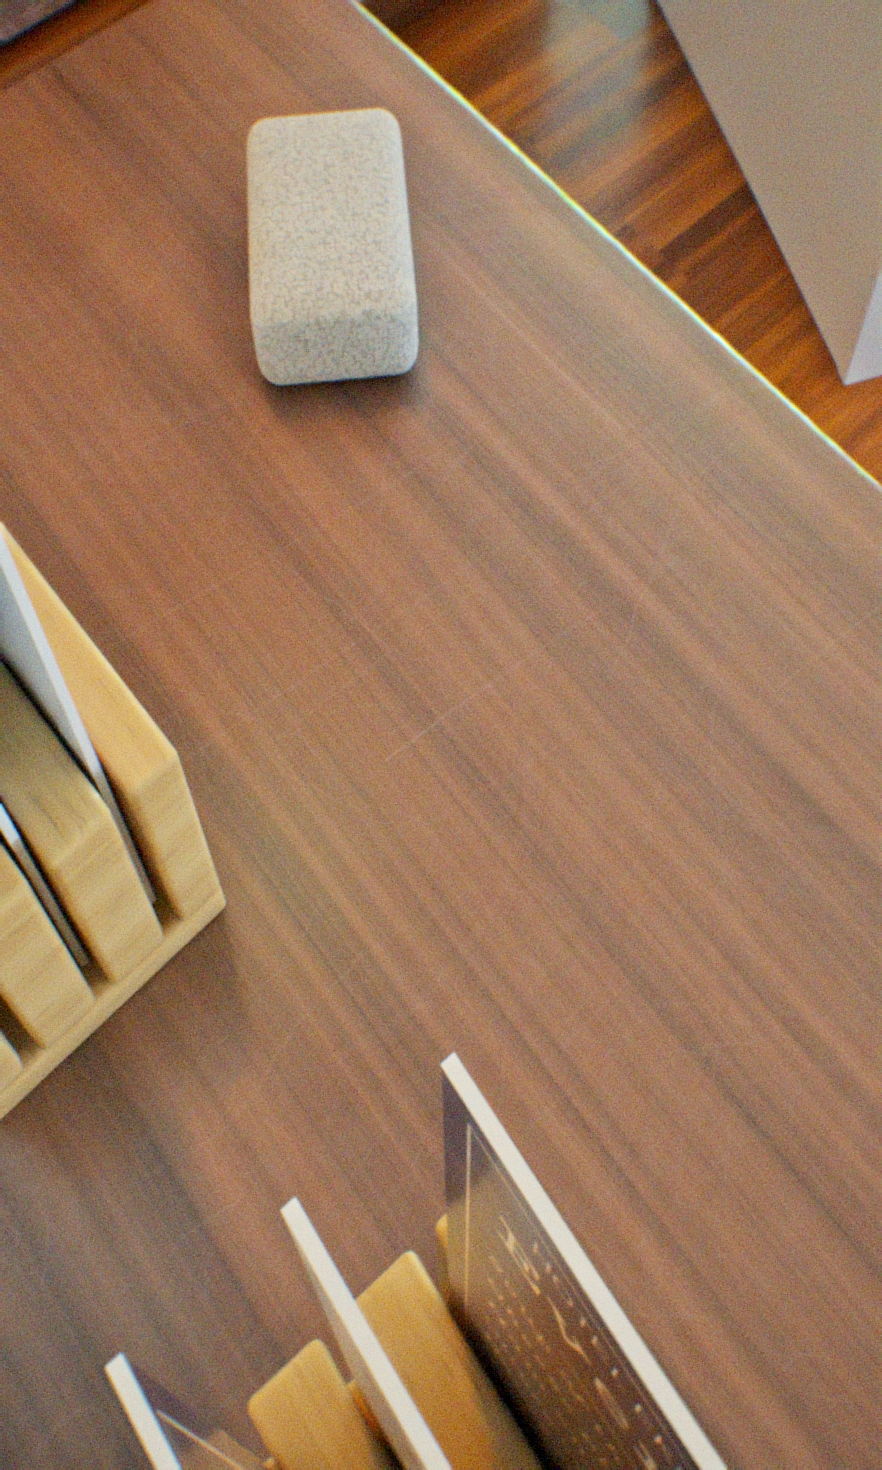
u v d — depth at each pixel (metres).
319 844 0.425
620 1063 0.392
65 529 0.481
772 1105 0.387
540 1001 0.401
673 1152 0.381
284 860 0.422
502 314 0.526
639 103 1.954
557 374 0.512
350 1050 0.395
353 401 0.507
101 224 0.550
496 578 0.470
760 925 0.411
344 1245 0.370
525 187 0.558
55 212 0.554
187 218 0.551
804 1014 0.399
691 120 1.937
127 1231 0.372
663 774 0.435
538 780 0.434
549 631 0.460
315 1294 0.365
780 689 0.449
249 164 0.518
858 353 1.670
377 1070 0.392
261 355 0.495
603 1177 0.378
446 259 0.540
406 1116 0.386
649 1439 0.167
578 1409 0.206
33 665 0.320
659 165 1.894
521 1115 0.386
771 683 0.450
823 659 0.454
